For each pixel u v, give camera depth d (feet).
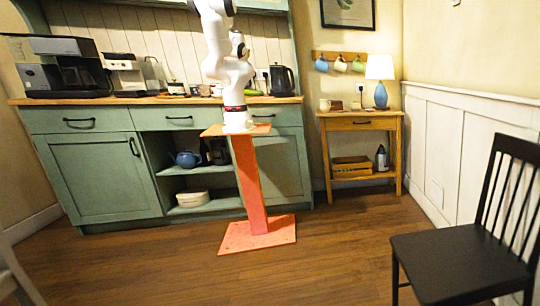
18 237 6.370
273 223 7.327
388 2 8.291
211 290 5.147
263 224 6.755
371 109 8.233
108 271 5.546
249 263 5.882
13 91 6.522
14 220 6.373
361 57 8.499
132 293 5.030
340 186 9.655
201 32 7.132
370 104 9.103
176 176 7.677
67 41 5.466
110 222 6.803
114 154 6.279
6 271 3.215
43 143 5.831
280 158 7.382
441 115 6.520
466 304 3.231
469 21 5.005
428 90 7.020
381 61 7.943
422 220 7.774
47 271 5.501
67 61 5.921
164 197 7.013
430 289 3.121
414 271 3.396
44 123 5.735
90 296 4.941
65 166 6.086
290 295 5.083
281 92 7.153
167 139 7.419
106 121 6.025
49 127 5.778
